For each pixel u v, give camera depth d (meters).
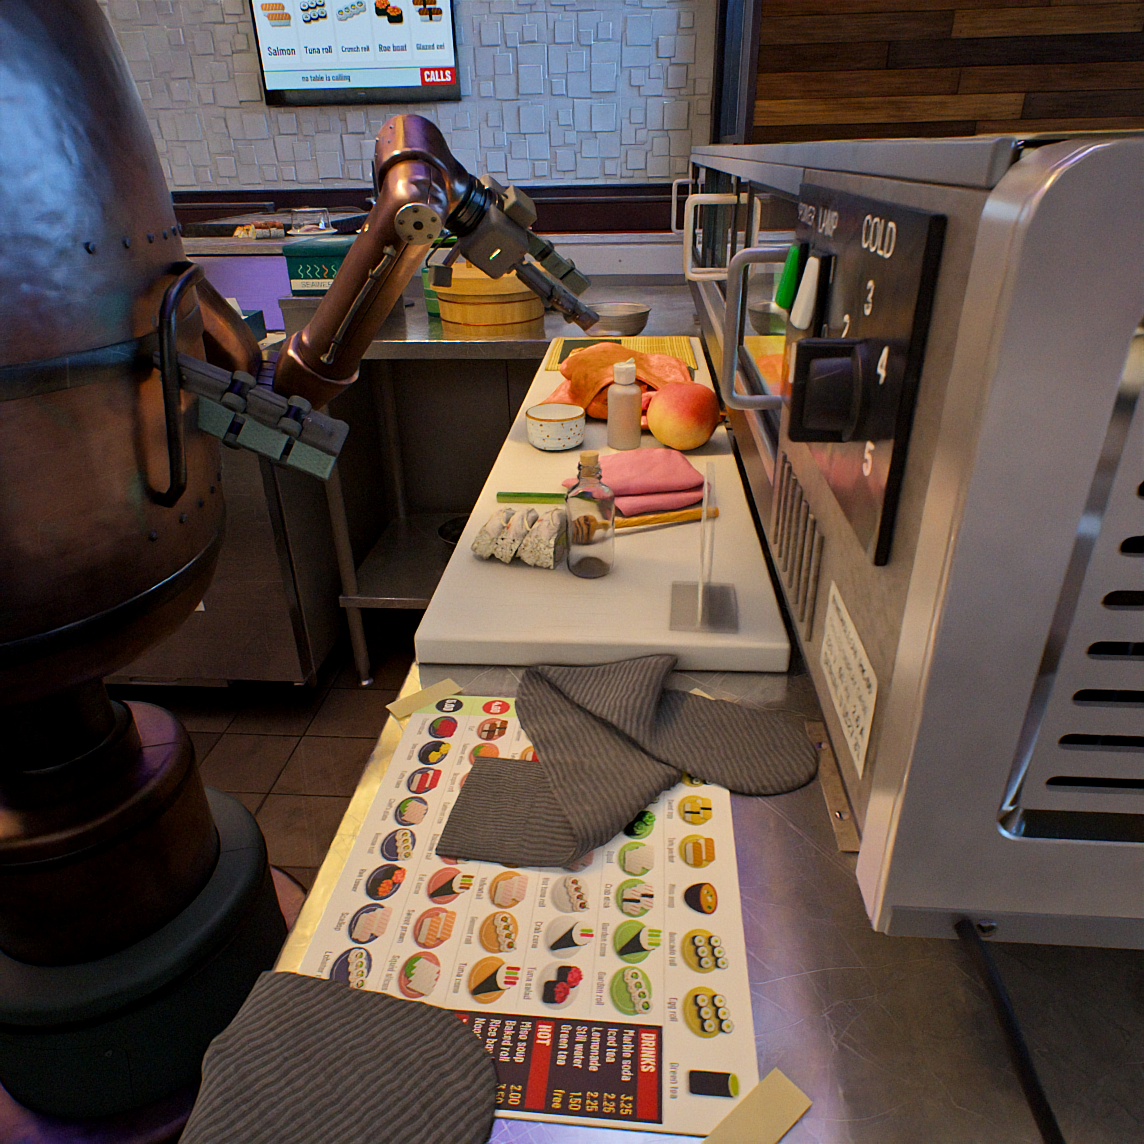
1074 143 0.211
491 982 0.370
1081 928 0.310
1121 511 0.243
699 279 1.165
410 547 2.361
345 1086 0.327
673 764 0.488
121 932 0.764
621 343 1.448
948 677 0.266
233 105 5.853
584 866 0.429
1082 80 3.460
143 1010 0.759
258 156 5.991
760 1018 0.354
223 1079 0.329
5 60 0.453
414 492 2.600
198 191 5.990
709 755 0.499
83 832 0.709
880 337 0.311
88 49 0.513
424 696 0.565
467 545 0.727
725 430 1.008
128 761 0.772
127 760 0.771
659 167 5.815
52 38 0.482
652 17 5.420
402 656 2.364
